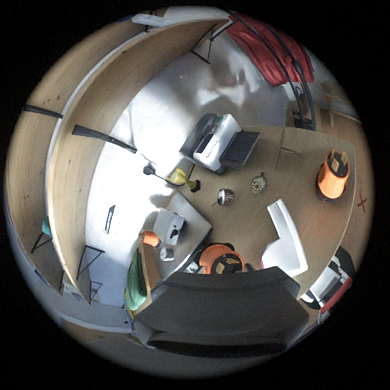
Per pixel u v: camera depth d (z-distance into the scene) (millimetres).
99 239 458
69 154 125
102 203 410
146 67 163
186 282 59
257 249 166
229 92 428
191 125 447
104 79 81
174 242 286
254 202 213
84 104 86
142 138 389
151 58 131
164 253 292
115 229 483
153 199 519
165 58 181
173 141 449
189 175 487
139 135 379
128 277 404
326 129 320
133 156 404
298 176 140
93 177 352
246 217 216
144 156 424
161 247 377
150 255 445
